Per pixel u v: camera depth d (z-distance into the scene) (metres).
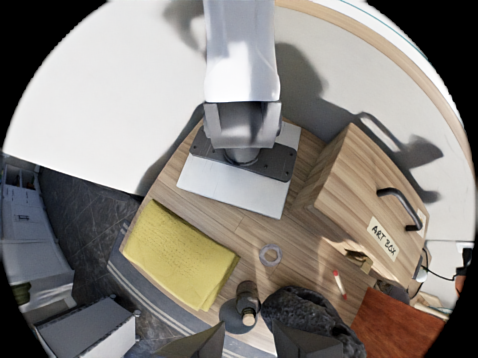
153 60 0.127
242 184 0.254
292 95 0.220
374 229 0.147
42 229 0.950
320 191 0.158
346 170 0.159
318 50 0.113
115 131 0.157
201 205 0.271
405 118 0.102
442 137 0.064
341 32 0.071
